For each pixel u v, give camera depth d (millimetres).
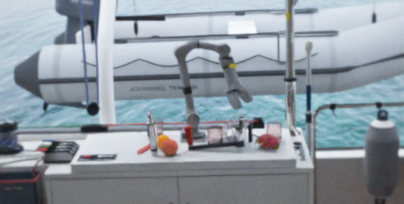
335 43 4512
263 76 4507
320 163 3809
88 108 3695
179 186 3238
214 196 3243
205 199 3250
